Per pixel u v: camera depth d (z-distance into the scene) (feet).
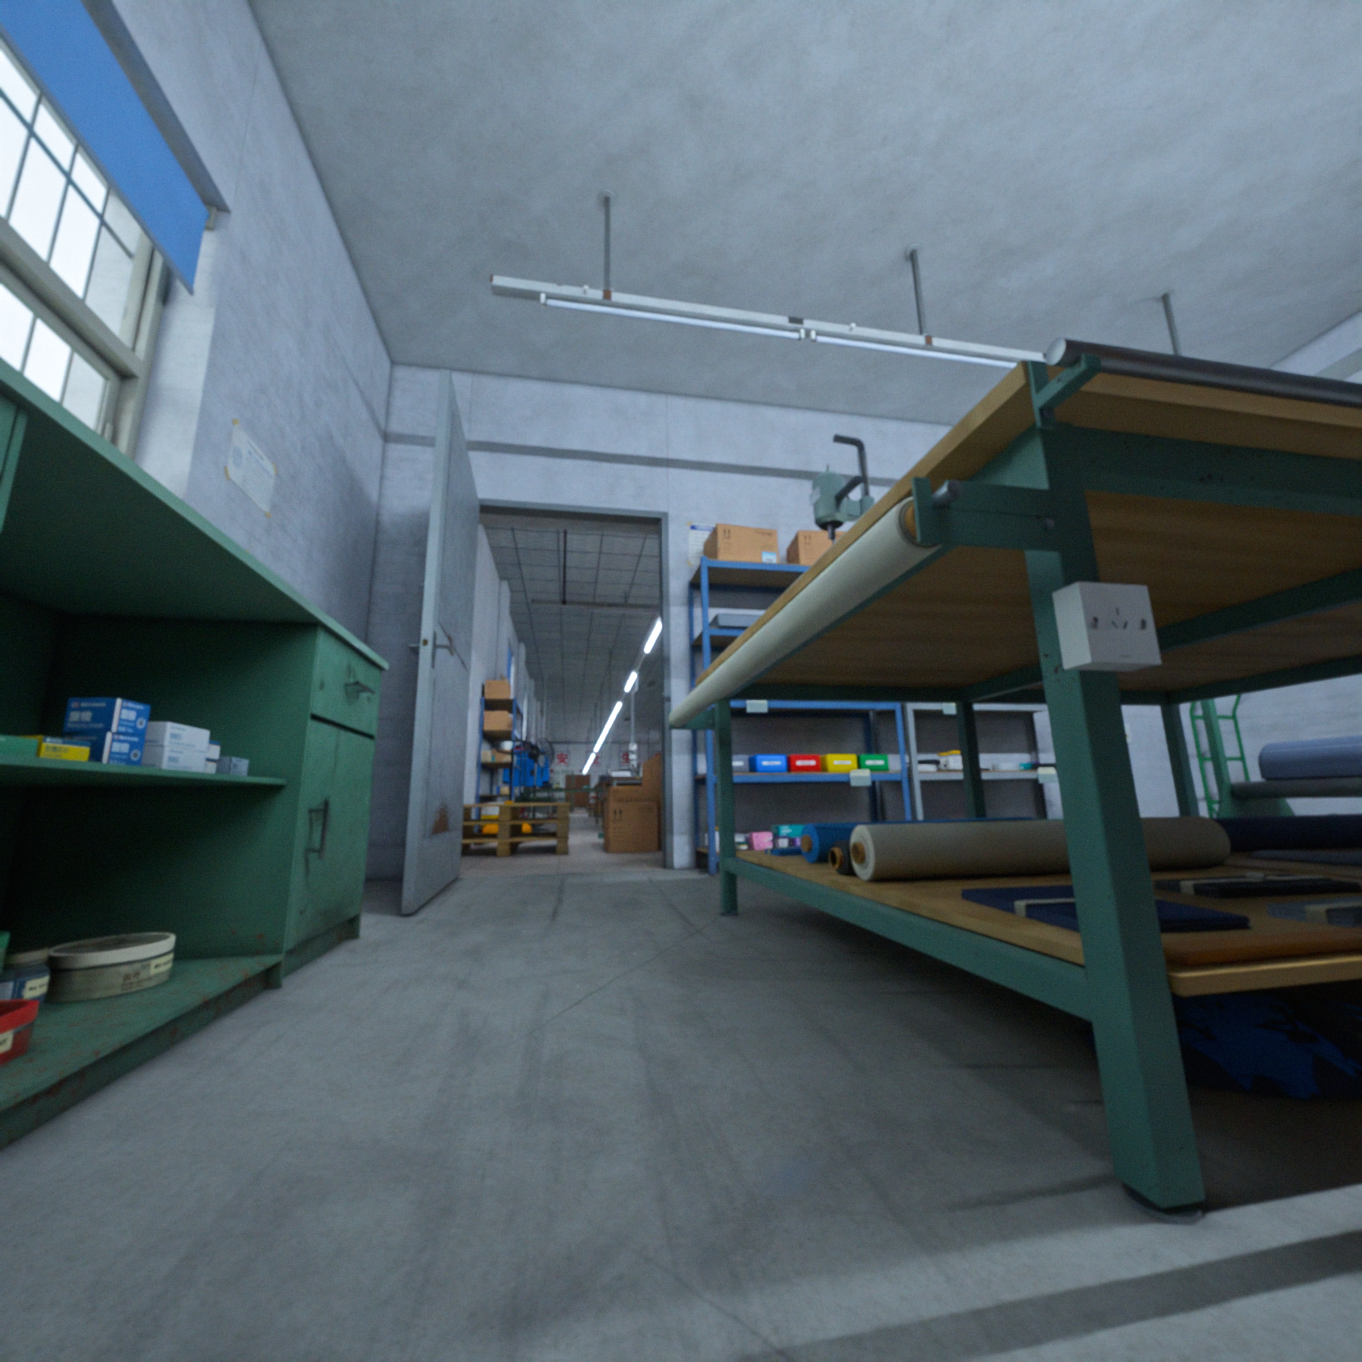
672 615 12.455
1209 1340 1.361
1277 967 1.940
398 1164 2.105
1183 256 10.273
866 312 11.348
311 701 4.643
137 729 3.093
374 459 11.474
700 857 11.550
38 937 4.003
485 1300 1.516
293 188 7.990
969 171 8.815
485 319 11.339
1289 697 12.550
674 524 12.889
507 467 12.434
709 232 9.692
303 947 4.803
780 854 6.213
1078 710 2.062
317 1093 2.644
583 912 6.990
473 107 7.885
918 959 4.662
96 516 2.974
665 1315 1.462
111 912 4.108
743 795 11.959
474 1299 1.520
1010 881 4.038
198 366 6.176
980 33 7.213
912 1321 1.430
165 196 5.761
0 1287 1.579
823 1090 2.586
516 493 12.355
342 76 7.516
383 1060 2.979
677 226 9.580
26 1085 2.245
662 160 8.587
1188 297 11.128
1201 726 14.299
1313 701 12.141
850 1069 2.782
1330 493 2.513
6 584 3.824
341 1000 3.929
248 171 6.893
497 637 30.951
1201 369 1.969
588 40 7.213
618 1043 3.139
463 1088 2.667
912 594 4.206
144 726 3.141
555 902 7.749
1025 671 6.692
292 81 7.556
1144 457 2.353
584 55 7.358
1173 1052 1.845
